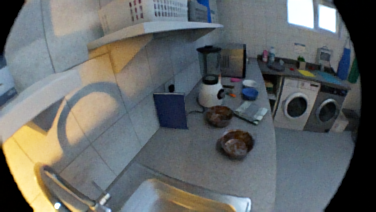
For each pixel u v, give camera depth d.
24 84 0.163
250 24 1.675
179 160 0.531
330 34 0.995
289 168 1.058
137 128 0.584
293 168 1.034
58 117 0.263
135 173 0.482
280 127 1.638
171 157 0.550
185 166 0.500
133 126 0.559
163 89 0.740
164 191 0.481
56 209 0.081
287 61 1.632
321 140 1.158
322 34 1.049
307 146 1.197
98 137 0.398
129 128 0.538
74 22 0.255
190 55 1.012
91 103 0.366
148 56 0.588
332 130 1.148
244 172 0.424
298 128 1.475
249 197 0.329
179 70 0.880
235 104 0.837
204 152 0.551
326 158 0.892
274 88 1.676
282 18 1.353
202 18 0.525
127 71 0.491
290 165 1.085
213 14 1.506
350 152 0.681
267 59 1.805
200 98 0.849
